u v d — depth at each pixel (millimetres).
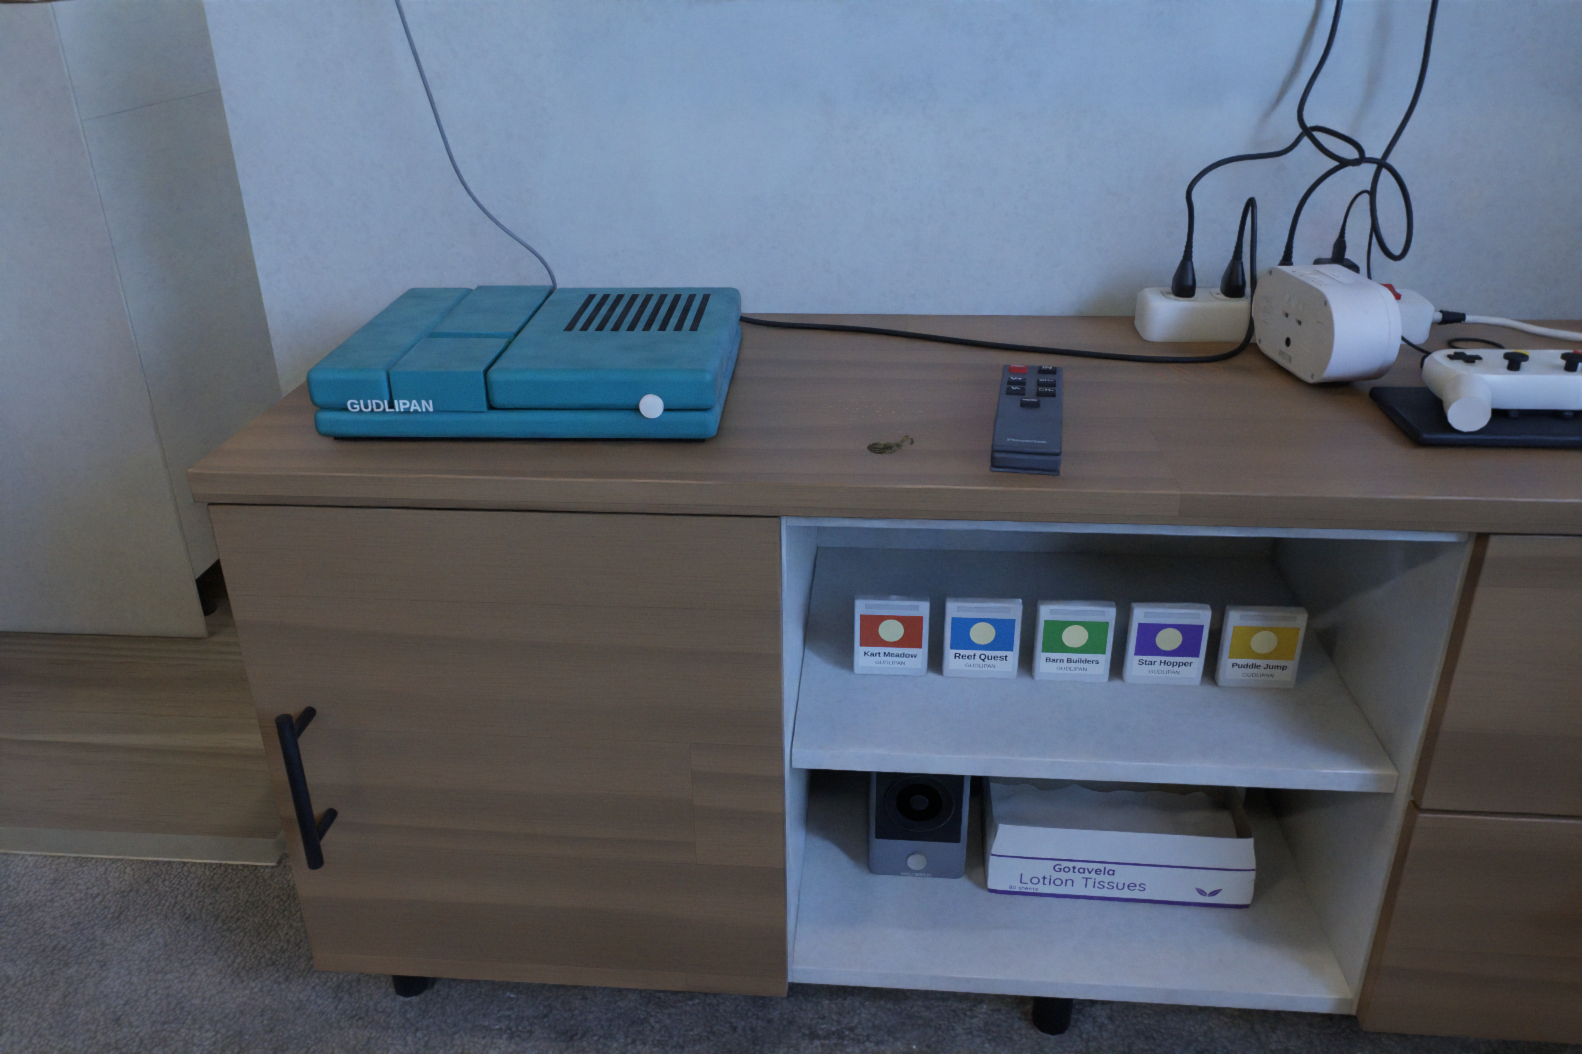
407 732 935
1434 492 784
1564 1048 1062
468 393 859
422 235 1195
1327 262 1057
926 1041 1077
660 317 964
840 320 1153
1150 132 1096
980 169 1122
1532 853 892
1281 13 1046
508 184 1166
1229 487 796
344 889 1009
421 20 1110
